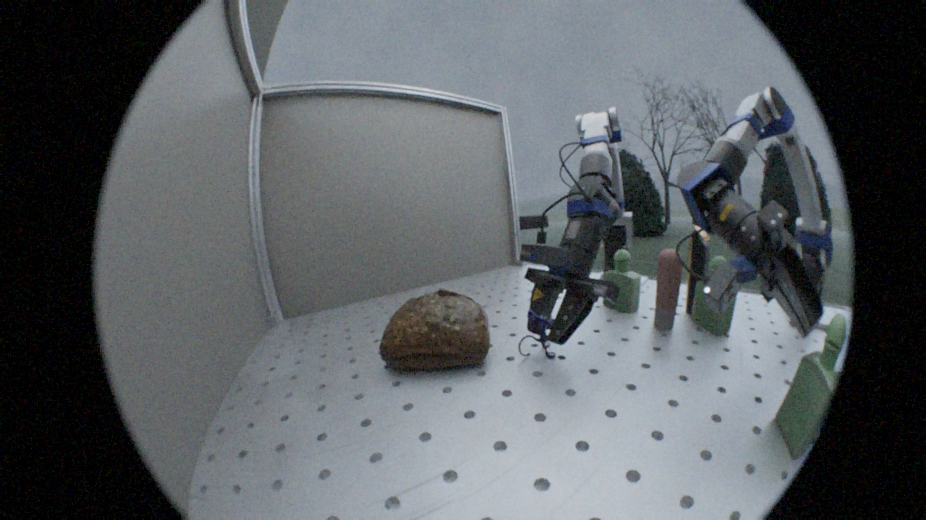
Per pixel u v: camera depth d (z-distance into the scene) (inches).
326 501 4.08
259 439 5.76
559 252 10.18
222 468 3.52
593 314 15.78
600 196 11.23
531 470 5.39
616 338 11.98
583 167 12.89
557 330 10.72
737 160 6.24
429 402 9.03
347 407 8.63
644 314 14.16
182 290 6.21
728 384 5.69
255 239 17.94
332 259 23.90
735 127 6.39
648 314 14.02
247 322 13.87
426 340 10.98
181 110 4.10
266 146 17.75
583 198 11.32
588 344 11.99
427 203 29.71
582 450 6.08
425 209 29.65
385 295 27.90
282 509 3.23
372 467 5.69
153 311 3.66
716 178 6.65
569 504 4.02
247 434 5.78
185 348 5.53
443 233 31.52
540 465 5.51
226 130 10.60
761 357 5.77
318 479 4.82
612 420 6.57
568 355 11.31
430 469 5.74
